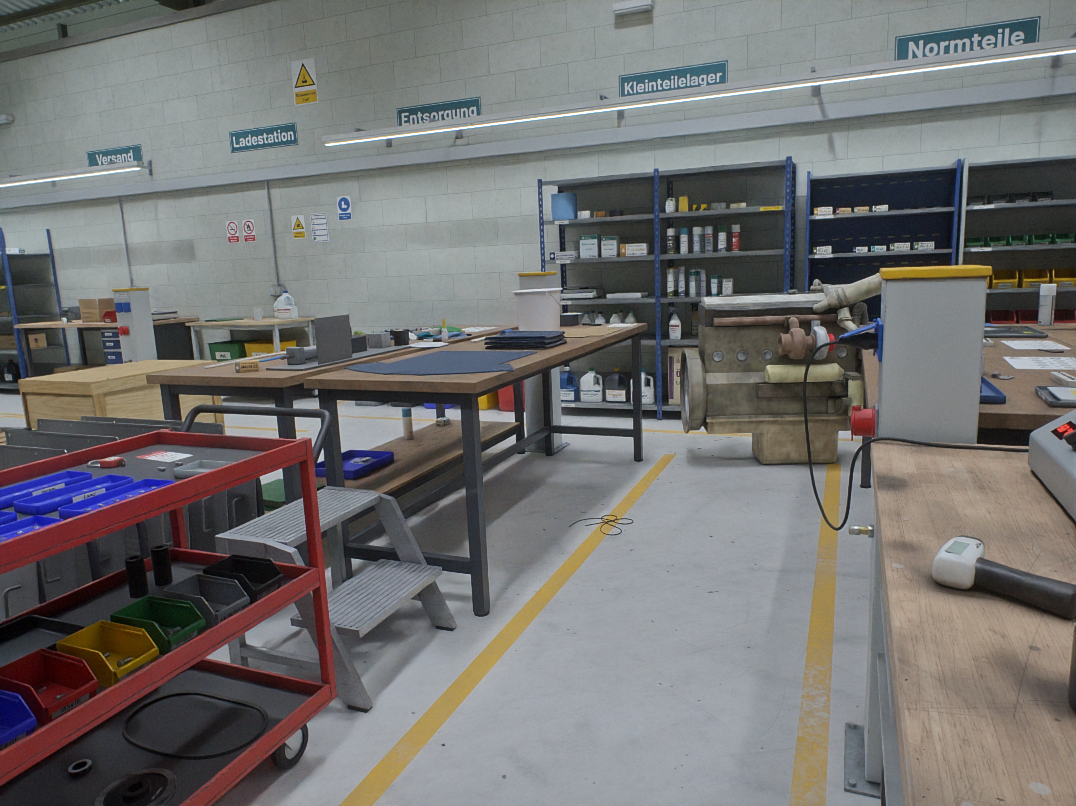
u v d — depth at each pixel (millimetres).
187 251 8360
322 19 7172
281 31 7373
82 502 1473
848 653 2414
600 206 6455
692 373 4496
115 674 1459
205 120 7932
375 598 2398
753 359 4520
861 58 5501
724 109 5928
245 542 2264
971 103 5242
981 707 666
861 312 4361
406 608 2871
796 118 5686
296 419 6769
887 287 1599
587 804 1788
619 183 6341
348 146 7315
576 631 2635
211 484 1600
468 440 2663
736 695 2208
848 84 5564
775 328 4476
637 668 2378
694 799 1790
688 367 4496
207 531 2653
